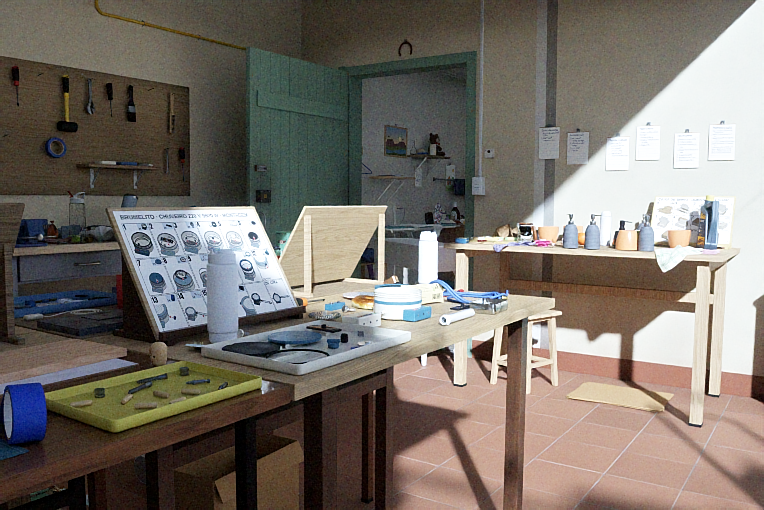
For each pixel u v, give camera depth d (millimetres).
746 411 3526
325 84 4924
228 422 974
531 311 1929
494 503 2453
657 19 3938
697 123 3855
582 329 4312
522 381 2005
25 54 3597
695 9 3818
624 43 4053
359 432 3210
